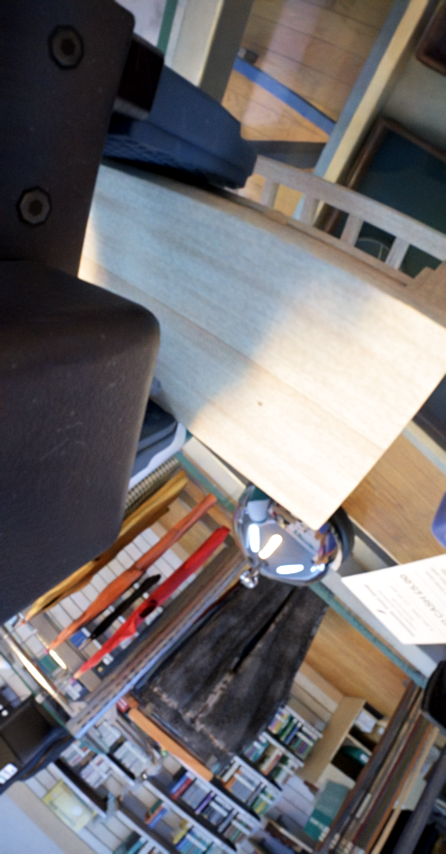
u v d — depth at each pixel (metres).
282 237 0.061
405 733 1.406
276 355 0.076
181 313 0.088
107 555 1.132
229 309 0.078
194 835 1.781
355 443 0.073
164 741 0.904
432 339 0.053
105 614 2.703
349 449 0.075
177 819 1.948
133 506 1.193
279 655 1.156
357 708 2.491
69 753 1.927
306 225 0.079
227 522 2.386
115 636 0.844
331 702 2.724
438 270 0.078
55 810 1.727
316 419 0.077
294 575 0.209
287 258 0.062
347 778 2.114
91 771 1.897
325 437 0.078
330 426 0.076
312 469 0.086
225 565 1.230
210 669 1.062
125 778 1.917
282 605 1.355
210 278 0.076
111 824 1.826
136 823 1.764
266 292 0.069
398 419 0.064
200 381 0.097
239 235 0.066
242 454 0.101
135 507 1.212
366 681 2.353
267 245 0.063
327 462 0.081
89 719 0.875
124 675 0.940
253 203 0.084
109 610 2.673
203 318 0.084
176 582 0.990
